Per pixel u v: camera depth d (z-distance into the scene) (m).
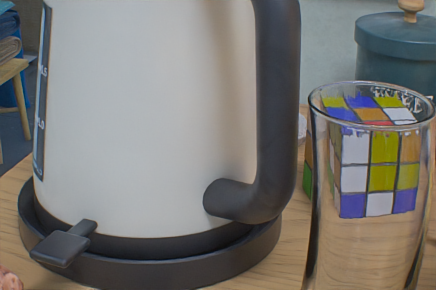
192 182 0.484
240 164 0.504
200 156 0.481
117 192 0.479
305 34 0.772
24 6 3.845
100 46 0.456
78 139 0.478
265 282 0.507
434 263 0.529
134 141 0.469
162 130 0.469
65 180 0.492
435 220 0.584
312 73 0.785
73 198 0.491
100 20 0.452
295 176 0.443
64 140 0.485
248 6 0.490
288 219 0.582
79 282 0.500
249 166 0.512
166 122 0.468
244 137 0.503
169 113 0.467
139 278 0.485
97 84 0.463
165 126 0.468
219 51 0.471
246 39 0.490
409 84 0.638
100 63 0.459
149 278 0.486
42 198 0.517
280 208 0.450
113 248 0.492
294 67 0.417
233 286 0.502
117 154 0.472
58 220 0.505
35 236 0.509
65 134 0.483
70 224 0.500
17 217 0.572
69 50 0.467
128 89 0.460
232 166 0.498
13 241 0.541
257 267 0.523
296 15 0.408
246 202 0.456
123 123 0.466
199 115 0.474
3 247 0.534
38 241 0.508
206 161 0.484
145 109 0.464
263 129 0.429
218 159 0.489
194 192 0.486
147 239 0.488
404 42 0.622
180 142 0.474
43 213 0.519
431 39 0.624
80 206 0.490
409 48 0.623
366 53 0.652
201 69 0.467
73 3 0.458
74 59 0.466
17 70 2.778
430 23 0.655
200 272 0.493
